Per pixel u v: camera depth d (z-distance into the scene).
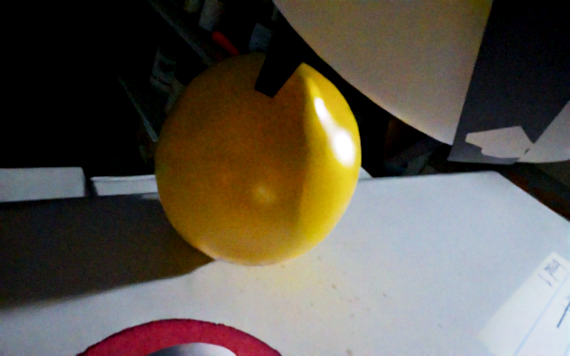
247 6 1.080
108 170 1.579
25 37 1.206
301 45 0.062
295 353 0.121
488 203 0.314
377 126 0.771
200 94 0.098
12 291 0.102
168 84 1.328
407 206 0.246
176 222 0.109
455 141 0.051
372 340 0.139
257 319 0.126
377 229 0.207
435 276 0.191
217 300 0.126
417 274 0.186
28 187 0.155
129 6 1.275
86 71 1.538
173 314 0.115
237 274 0.139
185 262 0.134
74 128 1.482
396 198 0.249
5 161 1.414
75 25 1.263
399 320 0.154
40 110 1.369
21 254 0.111
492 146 0.050
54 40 1.256
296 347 0.123
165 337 0.078
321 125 0.093
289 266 0.154
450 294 0.183
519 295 0.208
